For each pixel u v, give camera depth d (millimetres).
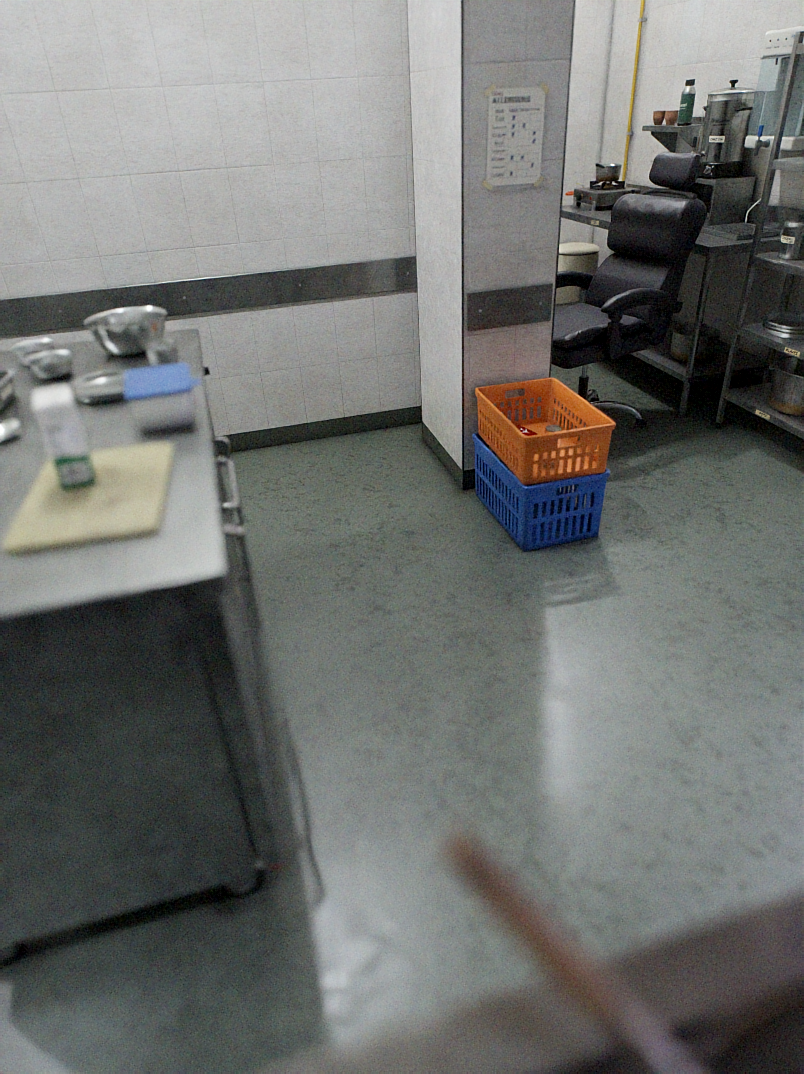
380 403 3729
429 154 2774
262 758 1450
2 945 1380
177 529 1197
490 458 2824
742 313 3293
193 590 1084
